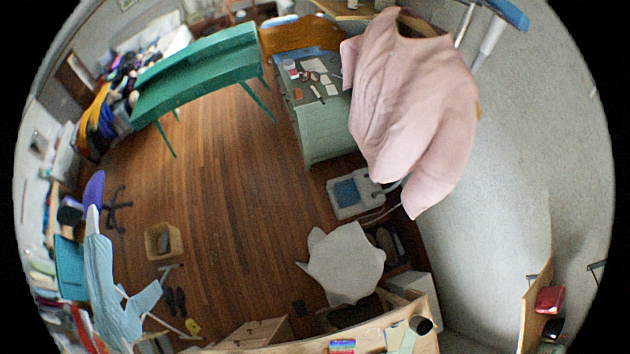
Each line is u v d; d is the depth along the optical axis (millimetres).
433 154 451
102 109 1212
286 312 1325
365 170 1430
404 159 591
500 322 451
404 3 522
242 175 1677
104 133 1337
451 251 882
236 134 1813
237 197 1618
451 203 821
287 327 1129
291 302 1321
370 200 1358
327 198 1589
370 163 802
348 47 586
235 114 1895
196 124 1895
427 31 288
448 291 939
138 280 1374
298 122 1040
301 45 1062
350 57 644
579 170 126
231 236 1519
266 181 1651
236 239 1510
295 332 1269
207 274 1421
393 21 328
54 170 1043
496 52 292
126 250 1472
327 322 1281
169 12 1735
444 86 312
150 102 1080
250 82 2042
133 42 1671
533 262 329
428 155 481
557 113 167
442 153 411
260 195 1616
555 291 143
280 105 1898
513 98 319
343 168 1661
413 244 1304
